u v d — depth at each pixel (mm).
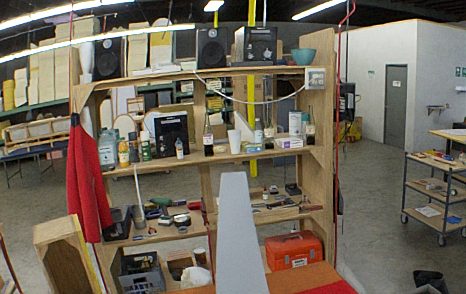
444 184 3991
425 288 1917
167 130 2006
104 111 6024
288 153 2378
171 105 6772
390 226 4134
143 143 1889
